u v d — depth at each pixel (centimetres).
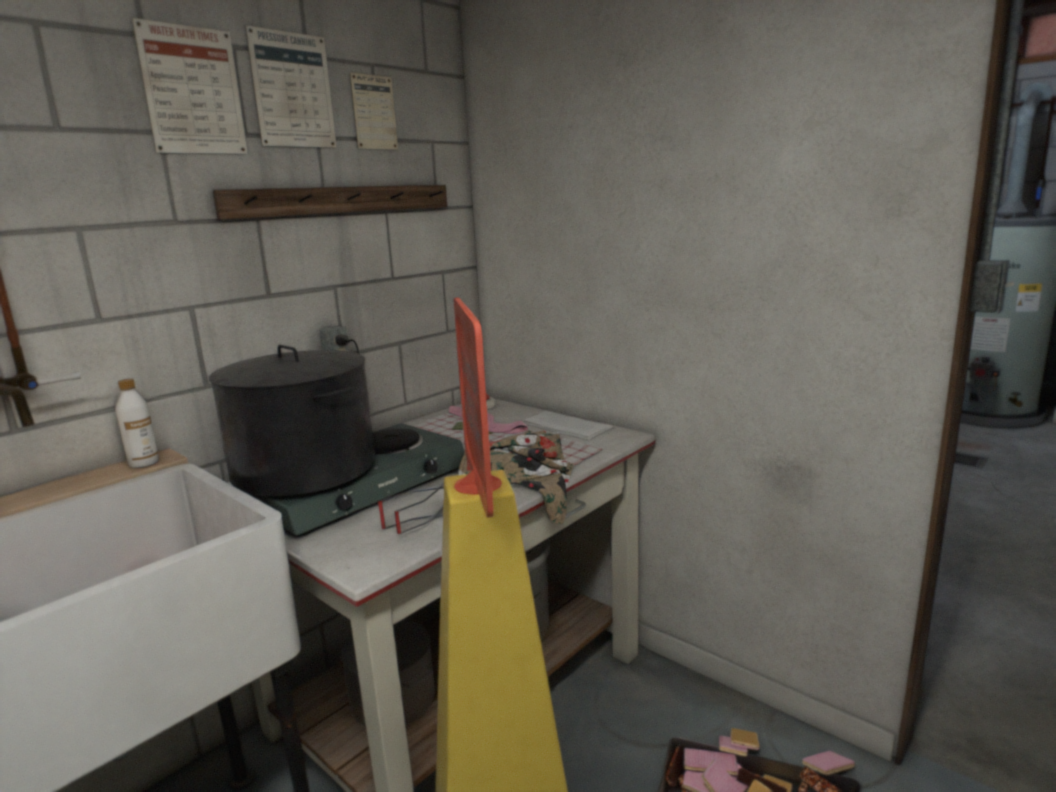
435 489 146.3
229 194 160.9
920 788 160.0
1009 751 168.9
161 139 149.4
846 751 172.1
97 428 149.1
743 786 161.2
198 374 164.3
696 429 185.2
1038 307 376.0
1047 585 237.8
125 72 142.5
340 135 183.1
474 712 95.9
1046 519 284.3
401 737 138.9
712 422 181.2
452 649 93.5
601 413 206.9
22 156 131.4
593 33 177.3
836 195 146.5
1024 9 202.6
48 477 143.3
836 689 174.9
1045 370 425.0
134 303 150.9
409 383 214.9
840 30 138.2
